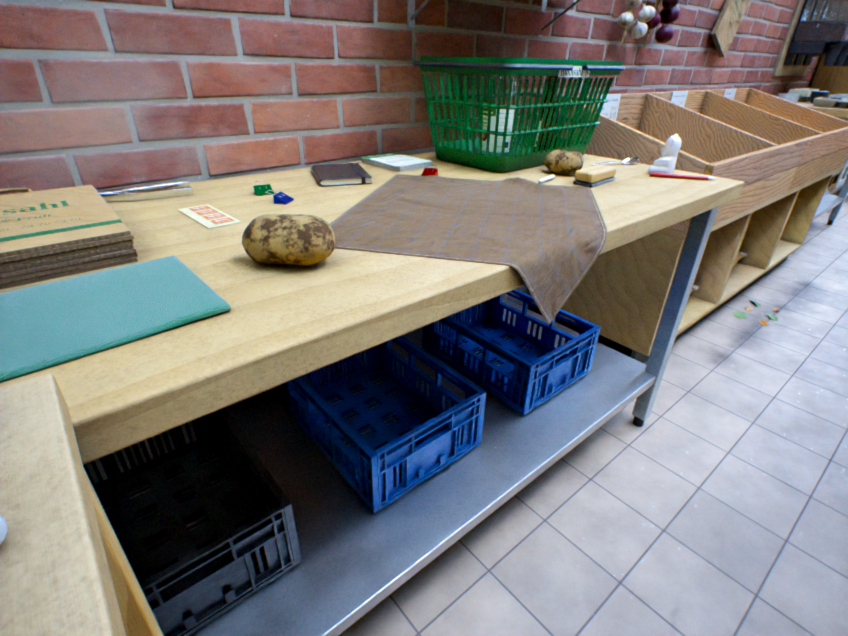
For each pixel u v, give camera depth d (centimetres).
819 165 207.0
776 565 104.0
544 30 145.2
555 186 97.9
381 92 117.3
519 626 91.6
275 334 43.7
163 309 46.2
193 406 38.3
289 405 113.6
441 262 60.1
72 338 41.5
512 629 91.1
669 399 154.9
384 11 109.6
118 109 84.4
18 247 51.0
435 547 84.5
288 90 102.2
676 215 88.4
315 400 95.8
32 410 26.4
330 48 104.6
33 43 74.2
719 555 105.8
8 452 23.6
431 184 97.2
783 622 93.3
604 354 141.8
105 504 91.0
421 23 117.0
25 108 76.5
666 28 170.6
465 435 102.0
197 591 68.7
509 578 100.1
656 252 147.8
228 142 98.4
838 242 299.3
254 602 75.3
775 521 114.1
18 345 40.3
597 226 74.1
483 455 104.4
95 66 79.9
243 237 56.7
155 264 55.8
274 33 96.0
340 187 93.8
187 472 96.9
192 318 44.9
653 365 131.9
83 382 36.8
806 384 163.9
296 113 105.3
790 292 230.8
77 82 79.2
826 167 217.5
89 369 38.3
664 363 131.1
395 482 95.7
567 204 85.5
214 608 72.0
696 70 218.5
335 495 94.0
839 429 143.7
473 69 99.7
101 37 79.2
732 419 146.8
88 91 80.6
